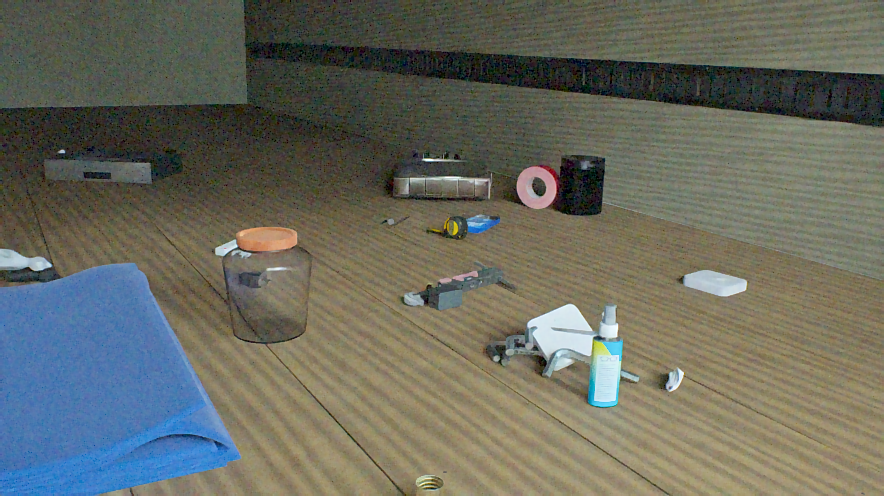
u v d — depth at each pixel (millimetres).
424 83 4058
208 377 1374
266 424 1214
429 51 3973
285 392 1324
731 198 2450
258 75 6438
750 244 2390
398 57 4246
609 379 1282
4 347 1371
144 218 2529
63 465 992
